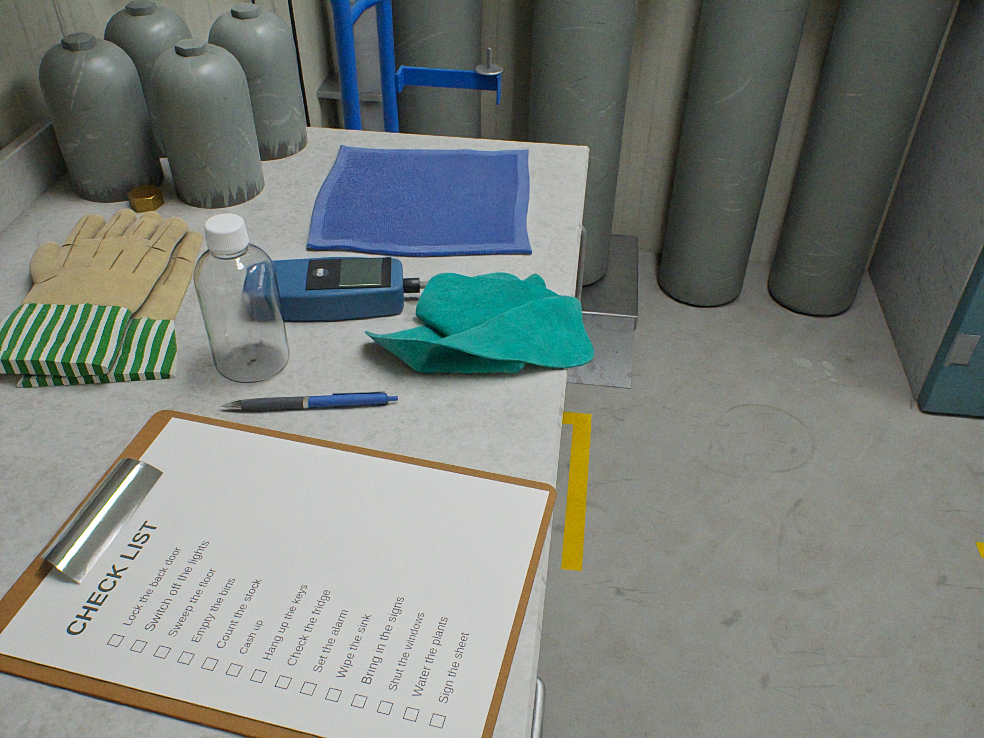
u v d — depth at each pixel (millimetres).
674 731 1437
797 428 1999
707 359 2187
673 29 2158
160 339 745
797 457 1927
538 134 2078
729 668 1527
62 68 854
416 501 613
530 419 686
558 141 2048
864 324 2311
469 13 1934
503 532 593
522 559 576
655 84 2250
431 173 988
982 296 1821
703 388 2101
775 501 1827
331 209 925
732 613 1614
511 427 679
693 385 2109
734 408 2048
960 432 1997
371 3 1336
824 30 2115
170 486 620
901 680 1515
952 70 2035
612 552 1718
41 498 616
